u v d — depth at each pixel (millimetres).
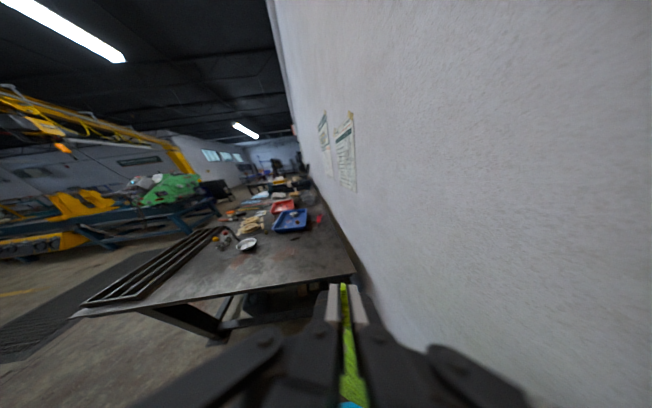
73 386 788
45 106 1808
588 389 92
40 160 6151
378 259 406
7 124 1556
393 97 192
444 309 200
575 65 70
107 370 838
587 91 68
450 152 138
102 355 917
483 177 117
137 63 2574
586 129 71
